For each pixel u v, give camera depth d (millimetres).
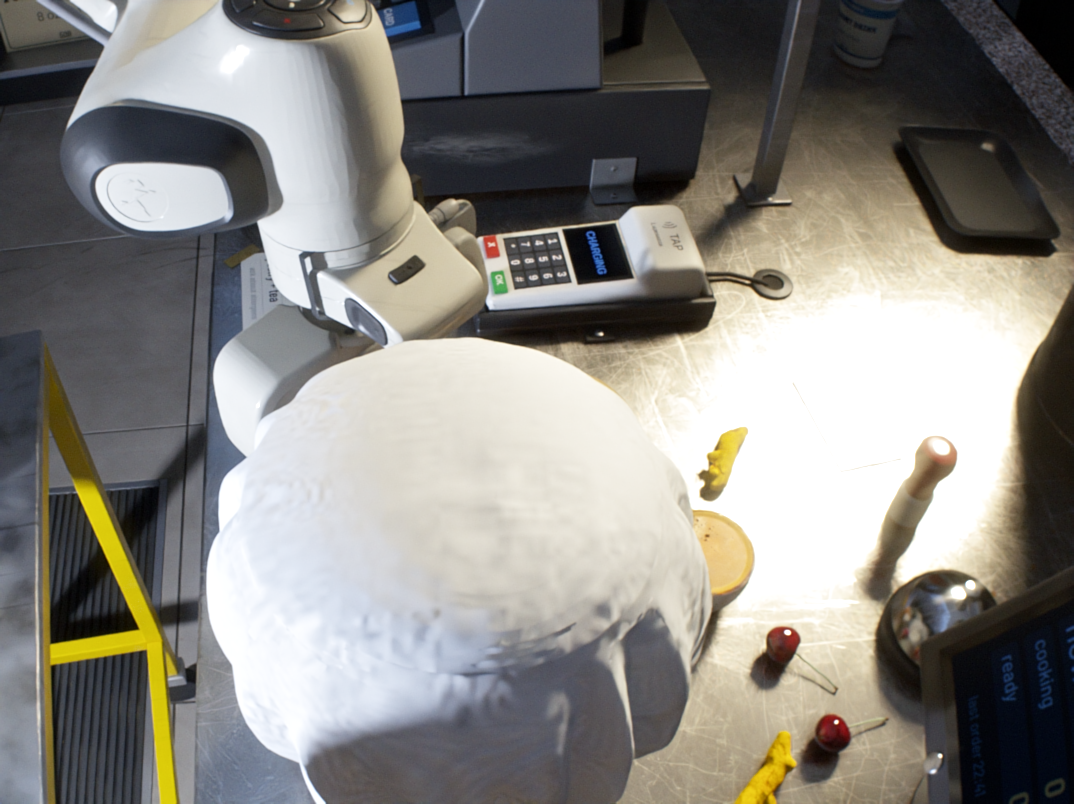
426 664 408
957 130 960
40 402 985
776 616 673
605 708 423
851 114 1004
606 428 462
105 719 1638
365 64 495
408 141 903
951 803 473
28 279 2291
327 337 631
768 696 639
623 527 427
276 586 440
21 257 2339
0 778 752
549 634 406
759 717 631
